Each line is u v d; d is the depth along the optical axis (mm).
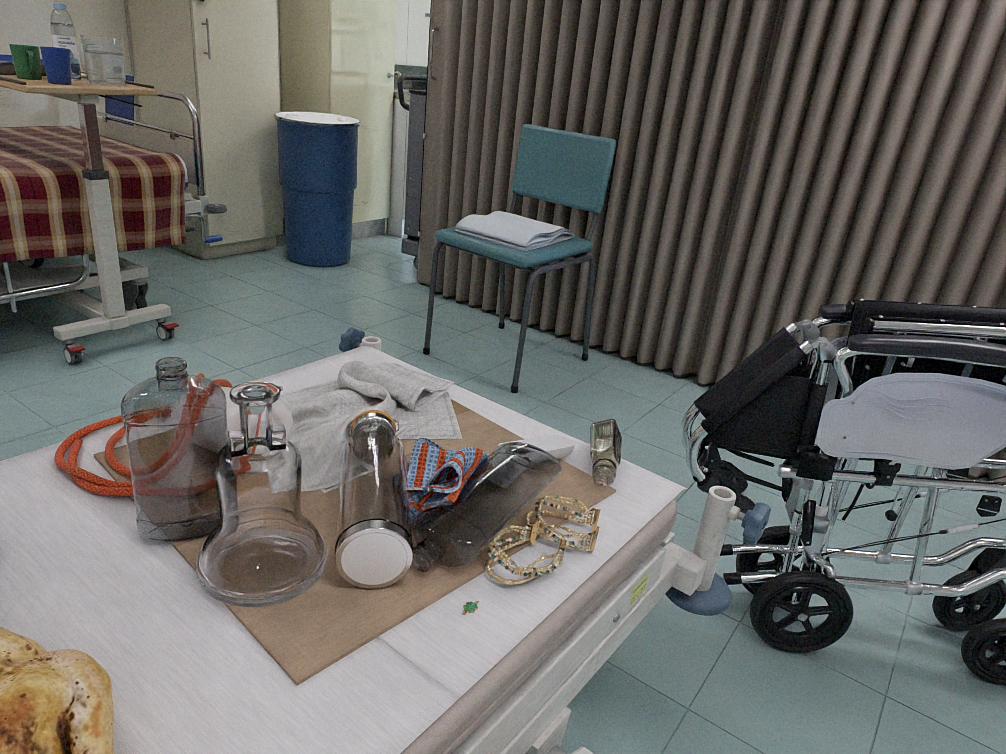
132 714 532
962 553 1472
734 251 2460
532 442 893
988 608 1564
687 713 1306
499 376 2585
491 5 2774
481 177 2993
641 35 2436
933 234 2133
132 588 650
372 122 3926
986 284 2060
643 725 1273
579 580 722
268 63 3362
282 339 2693
